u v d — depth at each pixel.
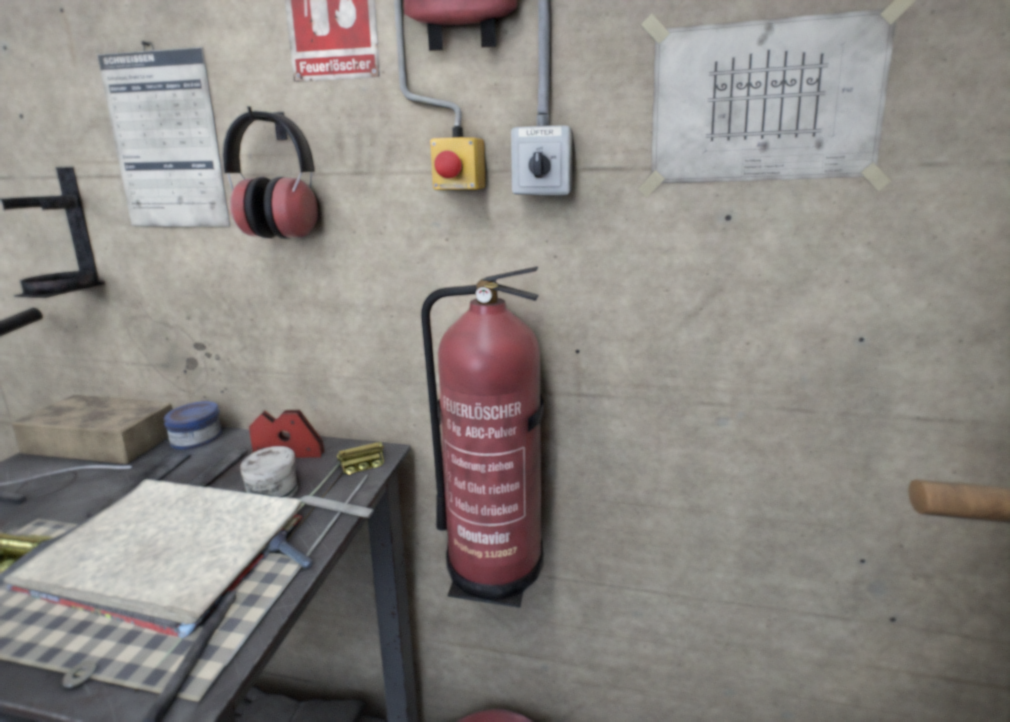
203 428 0.920
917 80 0.653
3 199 0.882
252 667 0.513
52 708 0.477
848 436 0.780
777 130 0.697
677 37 0.693
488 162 0.786
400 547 0.934
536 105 0.752
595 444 0.867
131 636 0.546
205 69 0.837
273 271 0.908
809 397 0.778
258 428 0.868
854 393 0.763
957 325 0.713
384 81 0.787
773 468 0.816
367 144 0.817
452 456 0.748
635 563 0.909
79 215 0.956
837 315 0.741
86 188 0.943
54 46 0.885
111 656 0.524
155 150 0.891
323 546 0.673
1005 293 0.692
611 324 0.811
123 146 0.902
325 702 1.078
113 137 0.906
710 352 0.791
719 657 0.922
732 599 0.888
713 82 0.698
